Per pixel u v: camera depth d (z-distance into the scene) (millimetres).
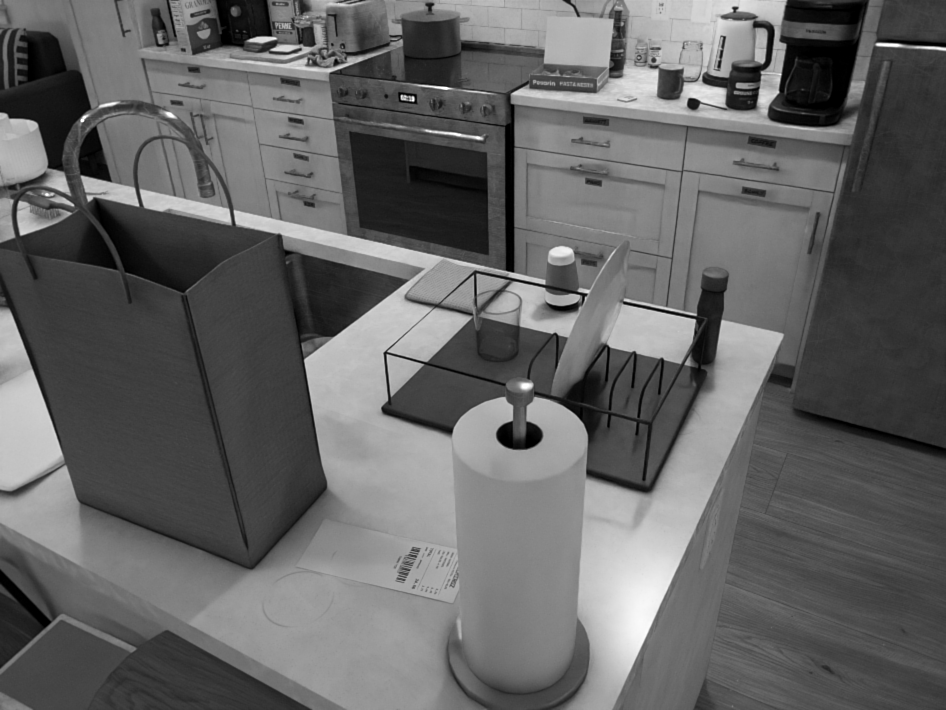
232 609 916
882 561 2139
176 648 1191
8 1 4787
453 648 849
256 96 3357
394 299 1529
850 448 2533
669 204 2681
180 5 3297
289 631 888
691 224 2676
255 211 3709
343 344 1397
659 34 3021
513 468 664
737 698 1813
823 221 2460
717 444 1139
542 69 2896
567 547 714
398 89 2935
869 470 2444
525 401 669
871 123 2072
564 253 1429
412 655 858
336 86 3068
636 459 1098
